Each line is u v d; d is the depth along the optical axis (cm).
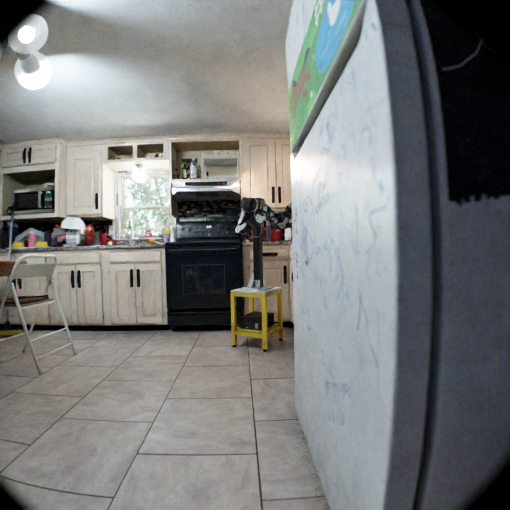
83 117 258.7
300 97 99.6
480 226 41.4
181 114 268.0
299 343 113.8
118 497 80.0
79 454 99.7
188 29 159.1
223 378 174.8
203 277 284.0
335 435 68.9
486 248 41.5
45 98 217.8
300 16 90.4
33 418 122.1
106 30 152.7
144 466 95.7
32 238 296.3
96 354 220.2
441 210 41.7
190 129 301.9
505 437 42.4
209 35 165.4
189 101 245.0
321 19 68.7
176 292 283.8
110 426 120.8
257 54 185.3
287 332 279.5
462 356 41.8
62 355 215.3
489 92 40.9
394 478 42.1
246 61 192.7
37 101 220.3
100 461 96.8
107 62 183.3
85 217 319.2
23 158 295.5
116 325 291.1
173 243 284.0
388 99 40.9
